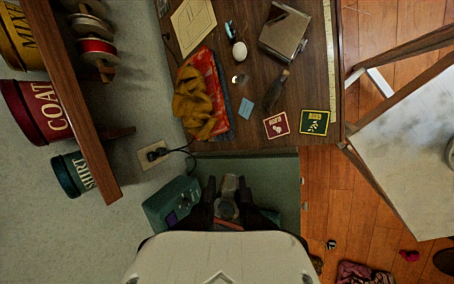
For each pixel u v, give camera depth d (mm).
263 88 322
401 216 270
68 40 242
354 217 911
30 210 188
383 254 859
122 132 291
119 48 337
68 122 184
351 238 966
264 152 391
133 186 355
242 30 303
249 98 350
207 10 330
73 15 201
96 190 275
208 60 314
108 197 213
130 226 334
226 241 58
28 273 178
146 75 414
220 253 52
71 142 243
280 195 342
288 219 350
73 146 245
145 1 412
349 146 709
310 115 281
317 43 235
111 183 219
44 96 160
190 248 54
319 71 247
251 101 350
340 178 897
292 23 229
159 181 436
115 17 328
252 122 366
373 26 586
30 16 141
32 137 154
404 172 247
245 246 56
